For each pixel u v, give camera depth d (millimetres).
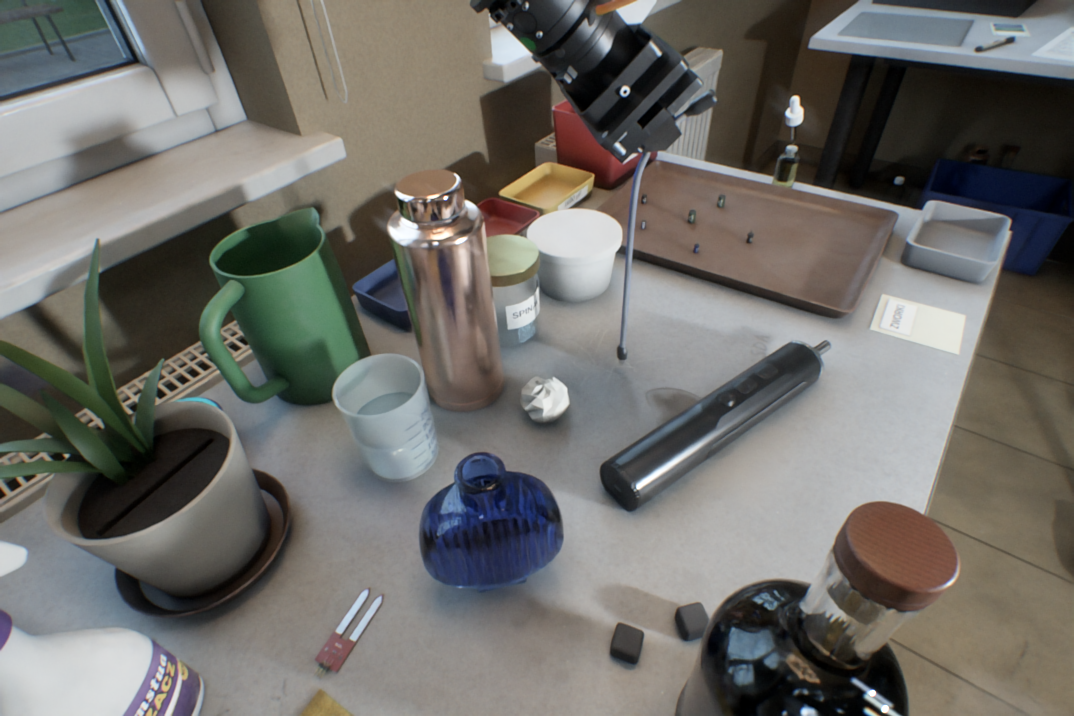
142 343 702
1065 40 1369
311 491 512
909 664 1067
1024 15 1541
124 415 396
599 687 383
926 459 500
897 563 180
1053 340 1672
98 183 688
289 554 467
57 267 560
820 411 546
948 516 1282
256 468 534
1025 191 1999
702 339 631
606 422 551
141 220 612
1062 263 1941
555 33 339
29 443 387
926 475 488
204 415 443
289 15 689
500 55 986
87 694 303
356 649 409
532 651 402
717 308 669
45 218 628
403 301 707
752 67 1997
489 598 431
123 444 416
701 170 887
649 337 638
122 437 415
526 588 435
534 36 343
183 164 716
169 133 746
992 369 1601
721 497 484
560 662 395
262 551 466
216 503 390
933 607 1139
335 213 852
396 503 497
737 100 2006
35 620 438
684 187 883
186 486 410
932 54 1373
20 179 645
